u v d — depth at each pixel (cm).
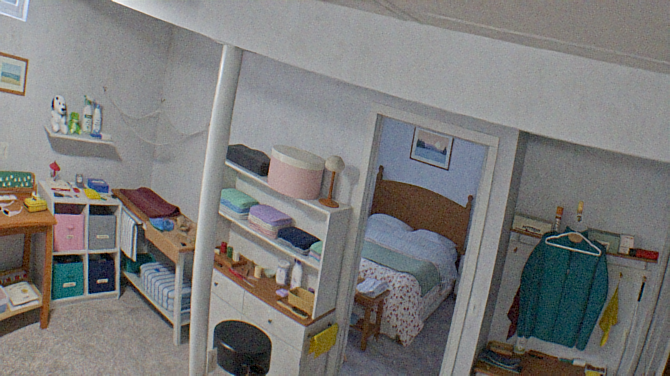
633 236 300.0
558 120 133.5
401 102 329.7
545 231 319.1
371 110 335.2
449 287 562.2
